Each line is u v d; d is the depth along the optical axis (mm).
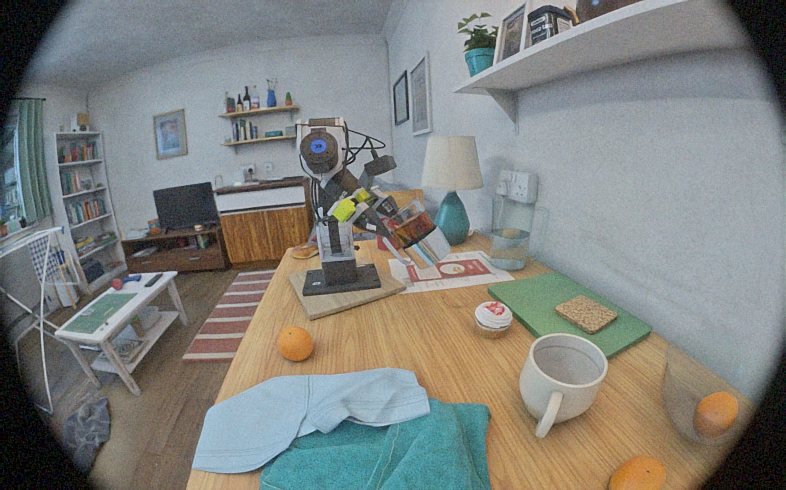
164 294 1915
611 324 387
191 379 1062
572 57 397
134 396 846
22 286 537
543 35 426
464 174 778
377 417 255
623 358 320
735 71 157
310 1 1578
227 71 2203
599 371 239
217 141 2394
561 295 507
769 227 156
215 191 2164
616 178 456
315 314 502
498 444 235
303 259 818
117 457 486
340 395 265
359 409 258
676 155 314
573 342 284
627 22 222
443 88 1286
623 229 452
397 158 2632
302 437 233
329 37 2282
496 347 402
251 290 2046
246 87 2252
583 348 274
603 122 460
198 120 2281
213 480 174
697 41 185
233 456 210
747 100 155
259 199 2293
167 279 1339
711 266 264
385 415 257
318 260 807
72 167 1704
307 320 501
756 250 180
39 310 634
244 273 2365
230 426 249
